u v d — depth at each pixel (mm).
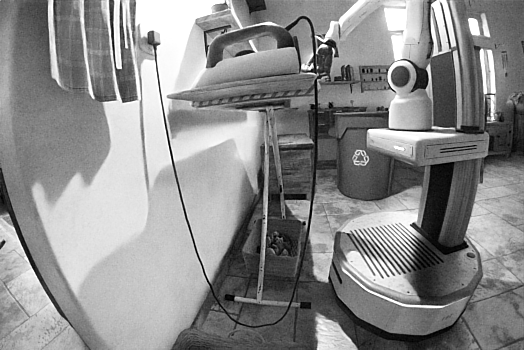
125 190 410
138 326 368
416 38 409
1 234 1233
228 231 1059
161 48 549
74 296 248
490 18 1459
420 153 379
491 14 1427
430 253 495
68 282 245
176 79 633
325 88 2722
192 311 616
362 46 2422
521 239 454
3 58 187
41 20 213
